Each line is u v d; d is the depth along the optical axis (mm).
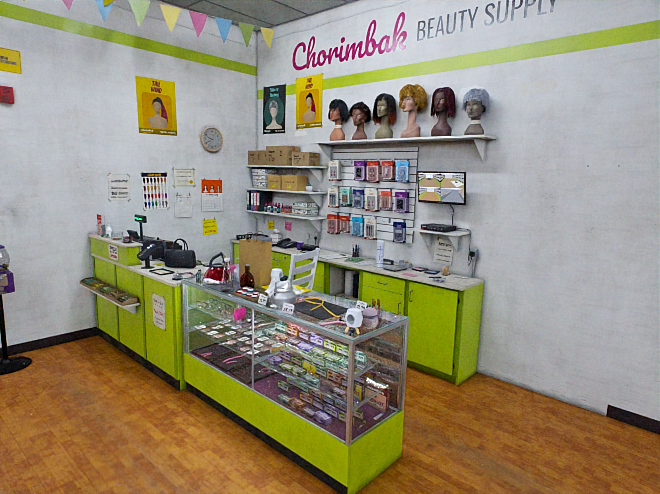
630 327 3273
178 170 5218
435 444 3005
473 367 4075
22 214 4141
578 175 3401
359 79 4721
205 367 3377
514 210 3754
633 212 3188
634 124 3132
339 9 4810
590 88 3290
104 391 3590
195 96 5257
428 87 4182
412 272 4210
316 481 2610
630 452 2995
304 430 2650
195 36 5160
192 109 5250
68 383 3708
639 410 3291
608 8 3168
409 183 4407
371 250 4850
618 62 3159
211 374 3326
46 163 4228
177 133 5151
